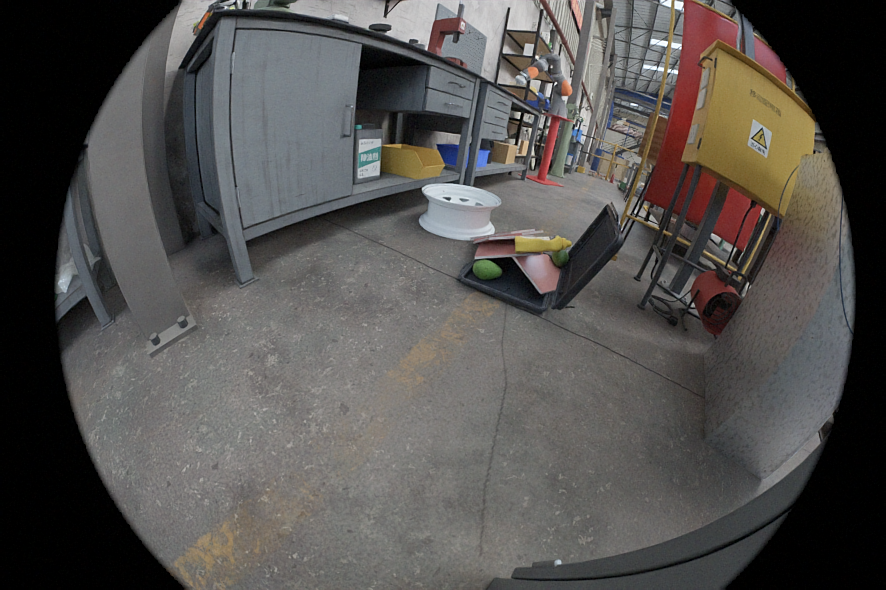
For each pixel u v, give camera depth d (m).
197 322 0.550
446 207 1.164
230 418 0.387
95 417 0.194
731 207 1.013
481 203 1.371
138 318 0.389
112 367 0.322
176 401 0.361
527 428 0.500
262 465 0.339
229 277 0.735
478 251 0.980
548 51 2.588
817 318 0.208
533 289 0.924
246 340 0.552
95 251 0.411
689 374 0.668
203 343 0.504
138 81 0.169
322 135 0.746
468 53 1.977
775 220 1.053
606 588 0.088
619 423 0.519
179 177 0.739
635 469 0.420
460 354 0.648
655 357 0.723
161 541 0.125
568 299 0.757
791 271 0.341
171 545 0.134
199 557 0.153
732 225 1.047
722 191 0.808
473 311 0.794
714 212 0.871
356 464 0.391
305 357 0.557
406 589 0.234
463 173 1.671
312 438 0.410
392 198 1.597
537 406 0.548
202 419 0.360
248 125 0.519
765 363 0.354
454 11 1.551
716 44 0.375
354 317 0.695
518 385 0.591
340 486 0.353
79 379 0.211
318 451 0.393
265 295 0.700
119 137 0.201
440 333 0.698
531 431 0.495
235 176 0.559
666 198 1.235
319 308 0.699
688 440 0.468
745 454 0.364
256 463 0.338
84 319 0.350
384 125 1.704
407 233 1.183
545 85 3.798
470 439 0.468
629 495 0.372
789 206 0.383
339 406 0.478
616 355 0.713
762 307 0.457
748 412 0.361
